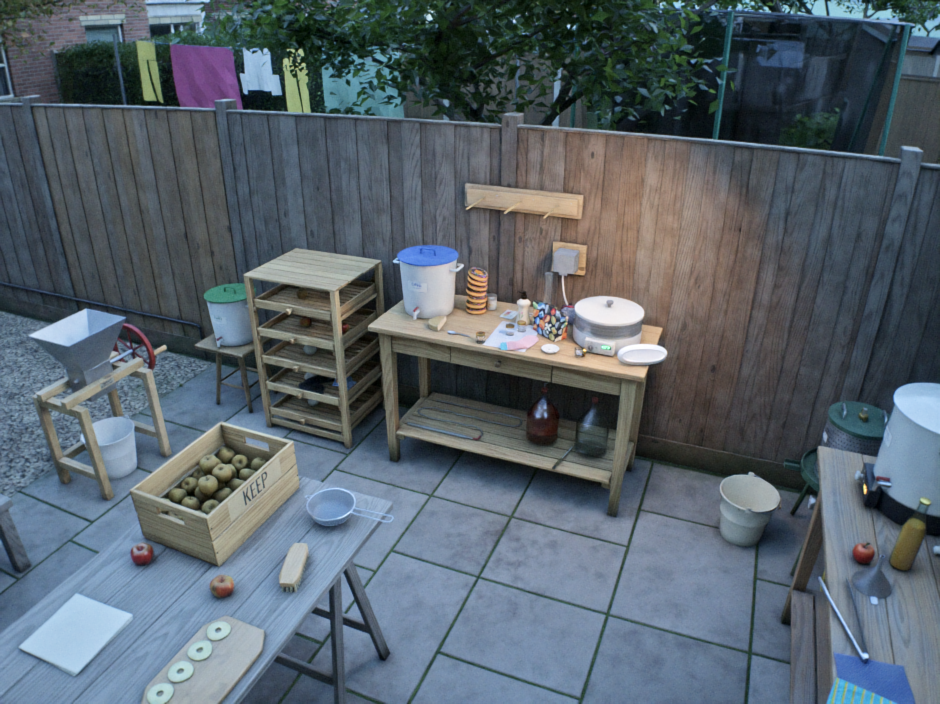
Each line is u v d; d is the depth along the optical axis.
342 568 2.074
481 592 2.987
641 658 2.666
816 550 2.598
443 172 3.647
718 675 2.584
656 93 4.102
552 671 2.614
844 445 2.824
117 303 5.098
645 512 3.477
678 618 2.849
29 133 4.715
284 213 4.159
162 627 1.832
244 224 4.305
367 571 3.091
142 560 2.016
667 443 3.817
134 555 2.011
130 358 4.960
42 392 3.314
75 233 4.972
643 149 3.212
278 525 2.230
